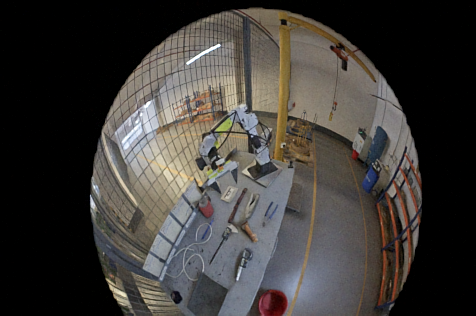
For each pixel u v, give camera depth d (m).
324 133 3.733
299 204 1.654
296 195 1.751
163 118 6.491
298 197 1.728
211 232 0.586
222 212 0.658
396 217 0.741
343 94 2.063
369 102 1.385
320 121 3.472
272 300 1.025
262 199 0.705
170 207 1.793
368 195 1.855
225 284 0.434
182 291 0.379
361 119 2.212
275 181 0.790
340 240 1.370
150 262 0.336
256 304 1.005
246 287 0.430
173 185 2.140
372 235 1.270
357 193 1.897
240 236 0.575
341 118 2.833
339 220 1.568
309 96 2.956
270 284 1.148
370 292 0.649
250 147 1.569
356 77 1.052
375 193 1.753
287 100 1.320
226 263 0.494
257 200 0.683
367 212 1.585
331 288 0.990
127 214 1.145
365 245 1.209
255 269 0.479
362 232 1.364
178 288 0.383
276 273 1.224
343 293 0.885
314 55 1.452
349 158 2.763
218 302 0.377
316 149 2.836
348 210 1.663
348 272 1.050
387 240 0.920
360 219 1.521
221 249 0.534
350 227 1.465
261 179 0.779
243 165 0.898
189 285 0.407
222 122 0.425
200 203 0.577
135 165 3.512
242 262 0.481
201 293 0.393
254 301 1.028
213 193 0.742
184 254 0.496
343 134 3.230
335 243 1.357
